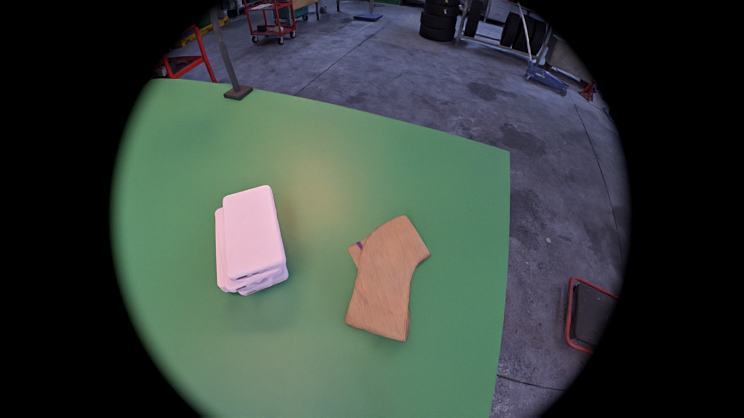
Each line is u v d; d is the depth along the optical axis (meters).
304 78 2.493
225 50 0.496
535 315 1.129
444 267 0.334
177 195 0.392
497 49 3.473
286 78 2.493
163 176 0.419
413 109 2.178
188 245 0.337
